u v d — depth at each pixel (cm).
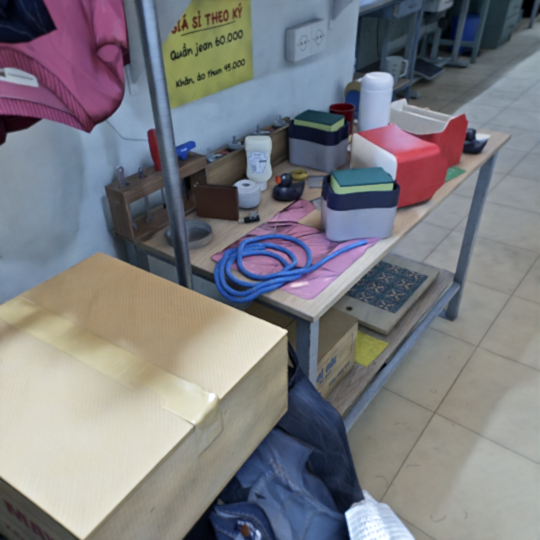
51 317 77.7
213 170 144.0
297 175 154.8
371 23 479.1
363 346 178.4
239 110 159.2
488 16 569.7
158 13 111.5
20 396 65.6
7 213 112.3
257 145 142.7
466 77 503.1
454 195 312.0
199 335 73.6
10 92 70.1
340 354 157.5
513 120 407.6
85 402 64.4
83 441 59.9
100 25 74.6
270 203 144.1
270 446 80.1
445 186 149.8
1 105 69.6
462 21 513.0
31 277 121.6
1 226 112.2
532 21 639.4
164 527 62.8
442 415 180.4
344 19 188.6
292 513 78.5
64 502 54.2
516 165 342.7
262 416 75.9
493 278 243.8
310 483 82.6
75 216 125.2
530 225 281.6
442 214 293.9
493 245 266.7
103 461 57.7
